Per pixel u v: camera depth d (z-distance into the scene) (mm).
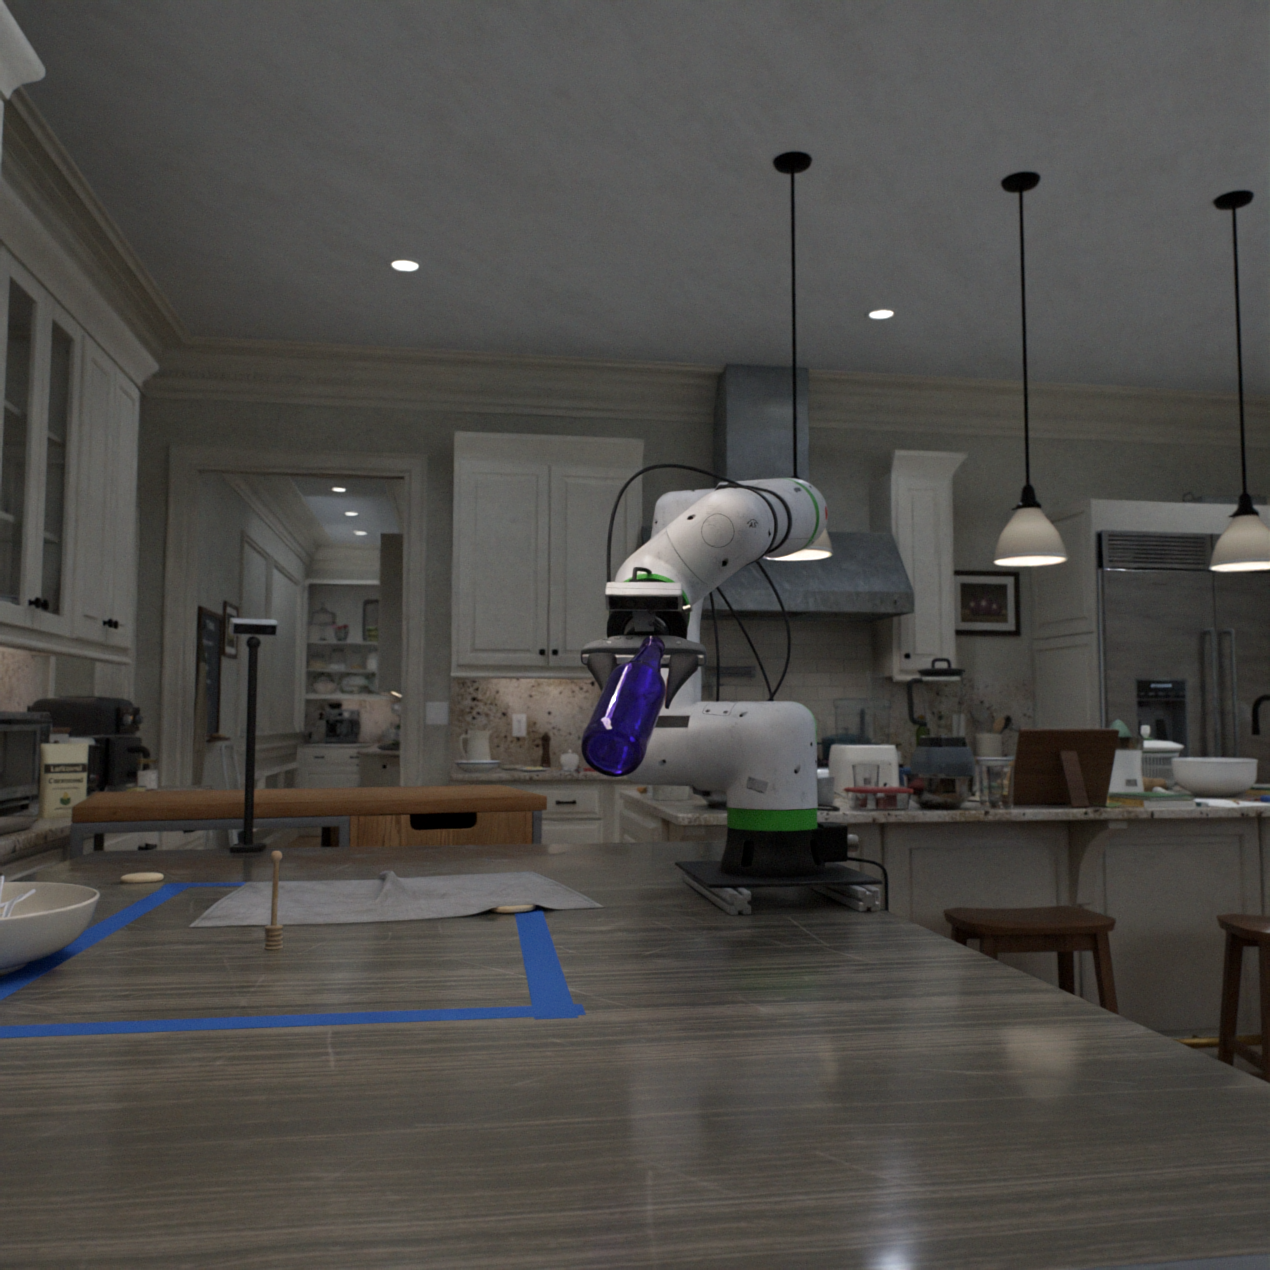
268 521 9289
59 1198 617
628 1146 693
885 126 3499
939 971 1177
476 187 3903
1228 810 3229
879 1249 559
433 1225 585
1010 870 3401
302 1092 793
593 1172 653
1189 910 3488
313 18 2963
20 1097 782
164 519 5609
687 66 3179
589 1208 605
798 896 1676
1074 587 5892
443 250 4427
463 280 4729
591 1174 650
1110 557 6048
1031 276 4680
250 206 4049
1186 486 6555
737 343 5517
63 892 1310
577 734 5848
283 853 2207
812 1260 547
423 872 1935
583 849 2281
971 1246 562
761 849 1632
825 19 2965
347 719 11611
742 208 4061
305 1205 609
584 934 1378
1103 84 3266
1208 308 5041
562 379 5906
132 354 4112
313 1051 891
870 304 4997
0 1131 717
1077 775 3238
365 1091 795
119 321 3872
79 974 1159
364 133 3544
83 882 1812
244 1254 553
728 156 3686
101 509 3839
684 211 4085
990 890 3386
